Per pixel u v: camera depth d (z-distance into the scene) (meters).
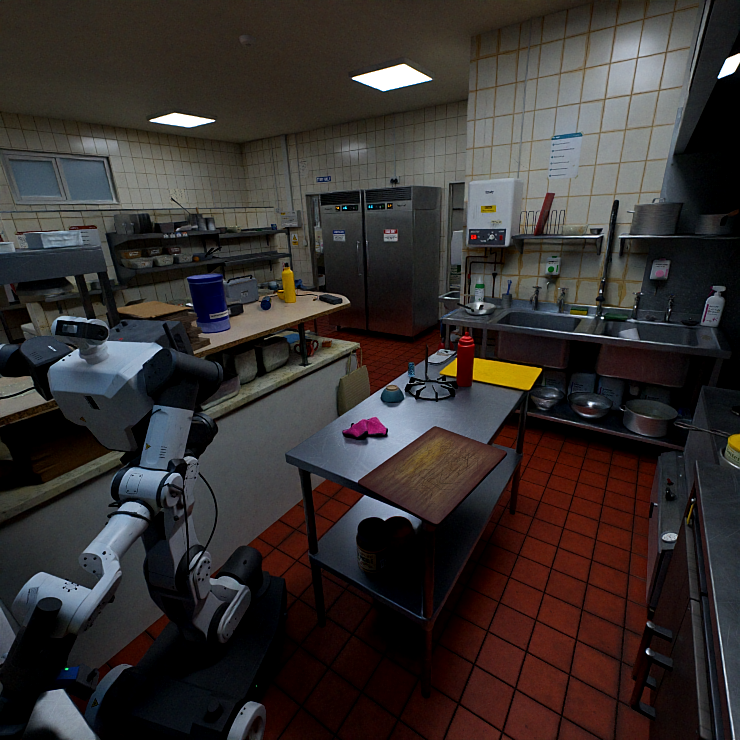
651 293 2.950
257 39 2.971
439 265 5.743
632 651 1.623
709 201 2.618
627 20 2.563
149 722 1.296
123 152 5.619
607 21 2.616
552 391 3.252
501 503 2.464
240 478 2.103
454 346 4.392
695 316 2.827
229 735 1.251
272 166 6.865
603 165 2.867
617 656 1.608
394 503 1.165
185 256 3.770
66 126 5.045
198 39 2.931
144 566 1.307
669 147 2.643
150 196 6.014
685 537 1.240
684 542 1.239
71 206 5.229
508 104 3.073
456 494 1.186
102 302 3.519
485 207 3.120
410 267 5.067
